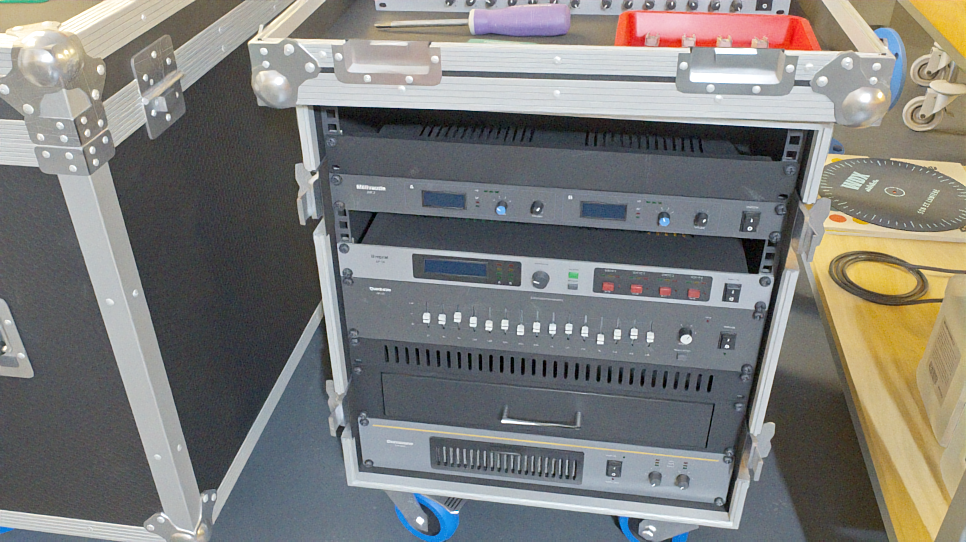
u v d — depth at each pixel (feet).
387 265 3.142
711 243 3.132
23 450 3.238
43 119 2.400
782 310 2.887
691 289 3.004
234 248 3.540
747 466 3.325
